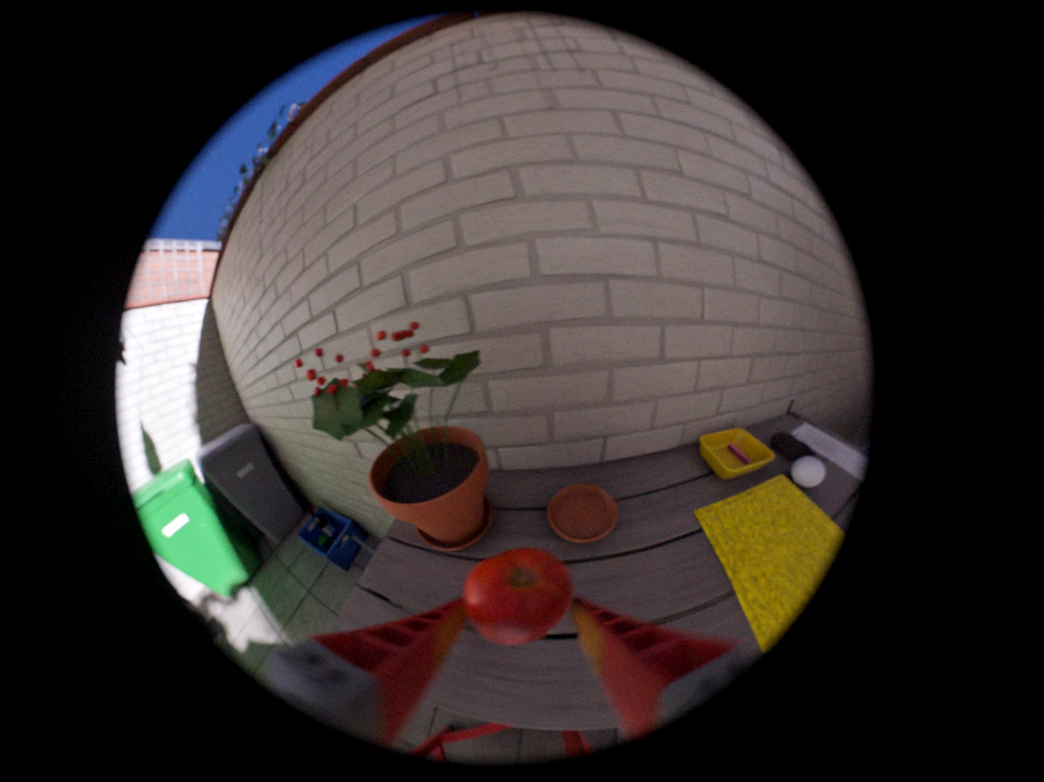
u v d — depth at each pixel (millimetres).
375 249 274
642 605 100
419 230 253
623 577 144
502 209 226
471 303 297
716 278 184
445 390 360
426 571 198
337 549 609
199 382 416
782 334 155
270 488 686
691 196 135
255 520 497
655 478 275
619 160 146
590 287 256
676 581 105
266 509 604
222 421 583
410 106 123
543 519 273
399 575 186
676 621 64
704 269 187
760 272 137
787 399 194
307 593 394
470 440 293
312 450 593
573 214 212
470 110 133
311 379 128
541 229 232
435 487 218
